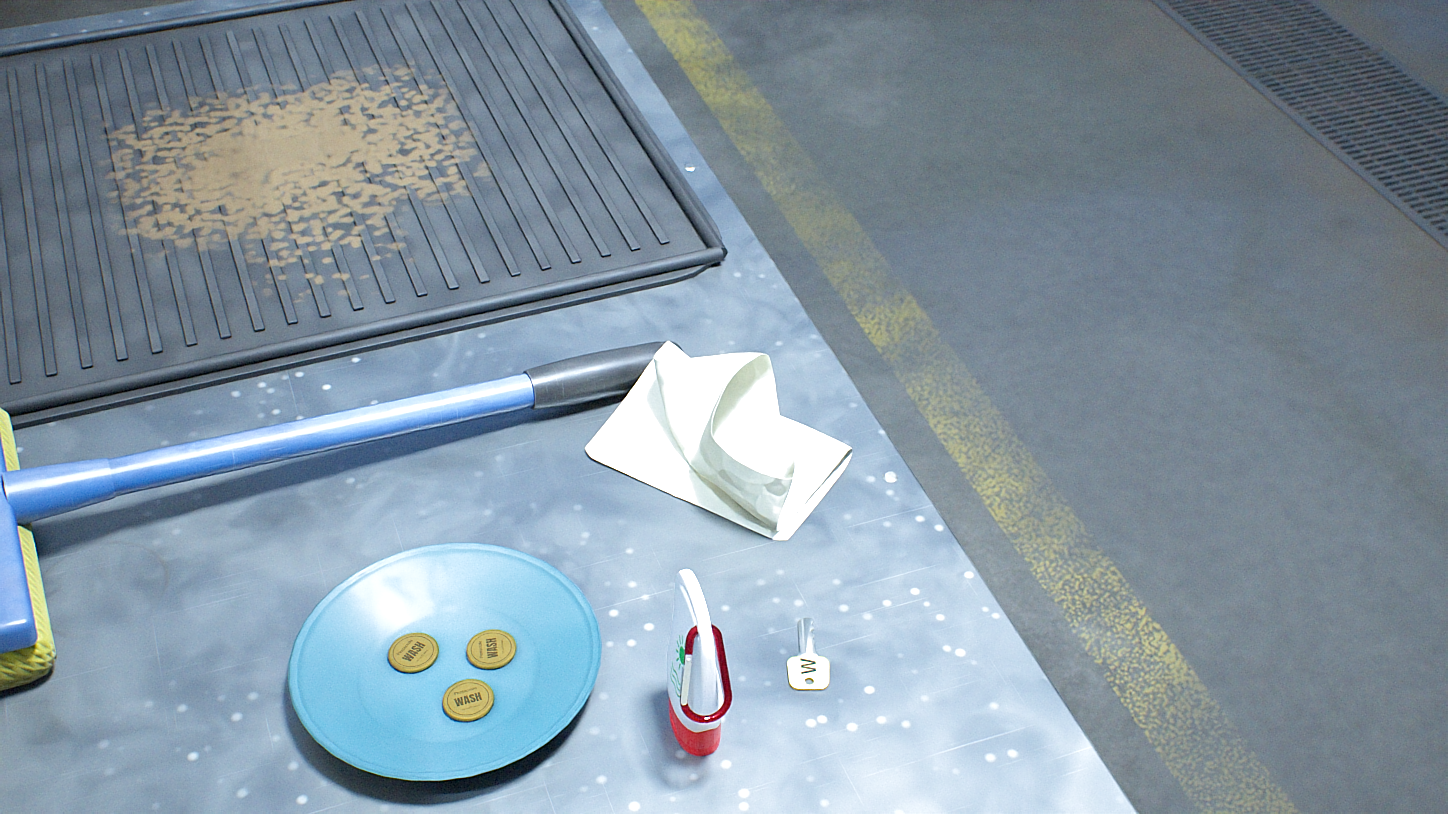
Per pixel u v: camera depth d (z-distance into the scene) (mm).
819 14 3119
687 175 1277
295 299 1144
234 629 924
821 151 2756
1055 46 3036
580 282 1151
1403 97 2909
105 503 998
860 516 998
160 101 1335
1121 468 2181
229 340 1109
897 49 3022
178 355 1097
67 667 902
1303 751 1837
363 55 1400
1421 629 1975
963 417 2254
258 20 1444
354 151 1287
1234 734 1854
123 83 1360
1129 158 2752
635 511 999
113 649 912
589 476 1021
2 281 1151
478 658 903
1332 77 2959
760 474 952
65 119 1317
